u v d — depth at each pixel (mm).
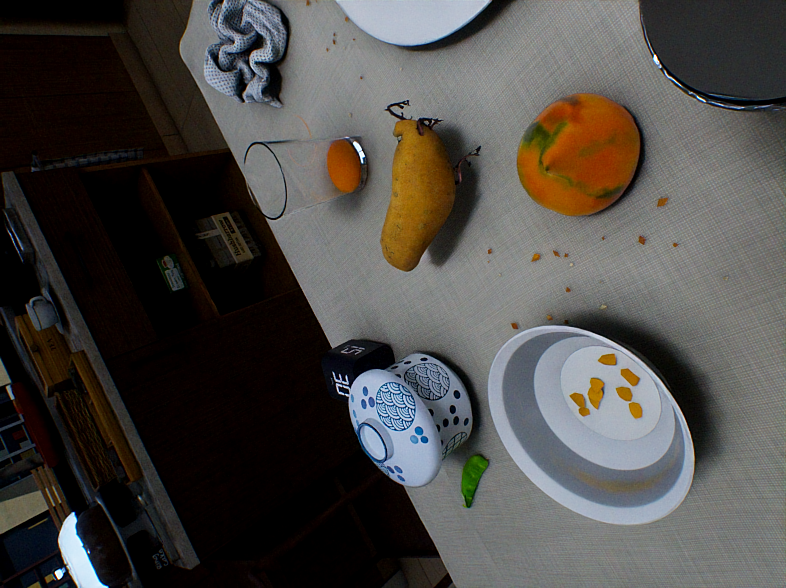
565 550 478
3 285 1543
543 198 327
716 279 311
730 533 357
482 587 592
